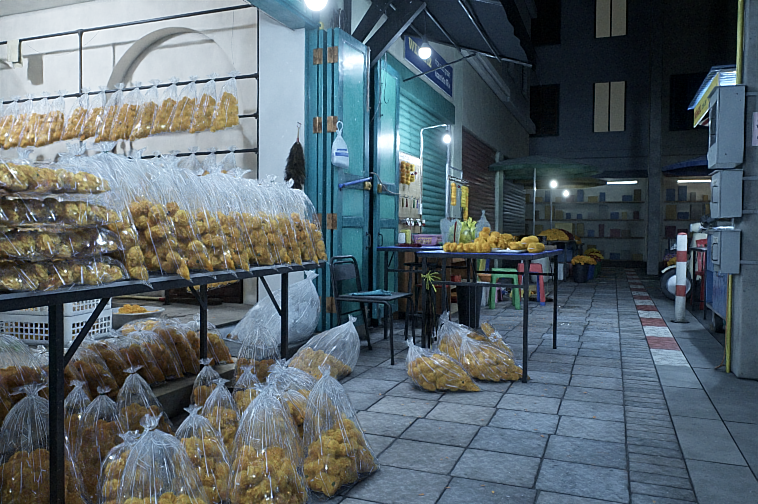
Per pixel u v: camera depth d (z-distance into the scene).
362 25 4.812
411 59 6.521
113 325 3.776
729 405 3.067
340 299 4.092
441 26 5.360
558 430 2.671
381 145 5.102
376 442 2.502
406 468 2.234
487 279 7.466
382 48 4.807
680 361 4.112
